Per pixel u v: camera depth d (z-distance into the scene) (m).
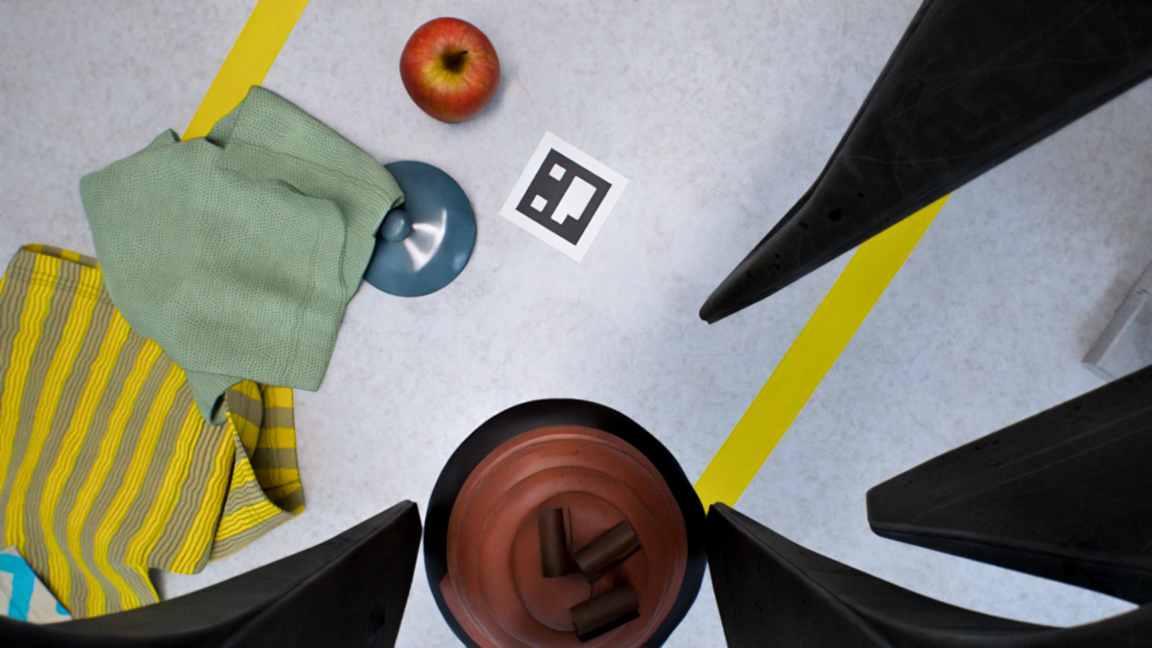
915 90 0.054
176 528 0.414
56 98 0.434
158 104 0.431
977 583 0.428
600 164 0.420
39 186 0.439
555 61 0.416
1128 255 0.408
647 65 0.414
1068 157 0.405
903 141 0.058
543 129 0.420
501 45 0.417
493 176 0.424
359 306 0.435
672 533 0.133
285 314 0.419
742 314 0.422
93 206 0.412
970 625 0.064
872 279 0.417
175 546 0.412
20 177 0.440
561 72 0.417
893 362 0.420
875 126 0.059
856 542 0.430
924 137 0.056
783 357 0.423
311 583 0.084
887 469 0.425
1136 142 0.402
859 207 0.067
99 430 0.433
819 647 0.083
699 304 0.423
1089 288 0.410
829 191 0.069
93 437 0.434
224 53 0.426
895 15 0.404
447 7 0.417
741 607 0.115
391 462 0.441
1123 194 0.405
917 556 0.429
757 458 0.429
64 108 0.435
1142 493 0.076
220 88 0.428
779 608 0.097
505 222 0.426
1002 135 0.051
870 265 0.416
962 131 0.053
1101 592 0.075
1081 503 0.081
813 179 0.414
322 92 0.425
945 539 0.094
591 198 0.421
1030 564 0.082
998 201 0.409
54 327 0.439
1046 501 0.085
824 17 0.406
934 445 0.423
